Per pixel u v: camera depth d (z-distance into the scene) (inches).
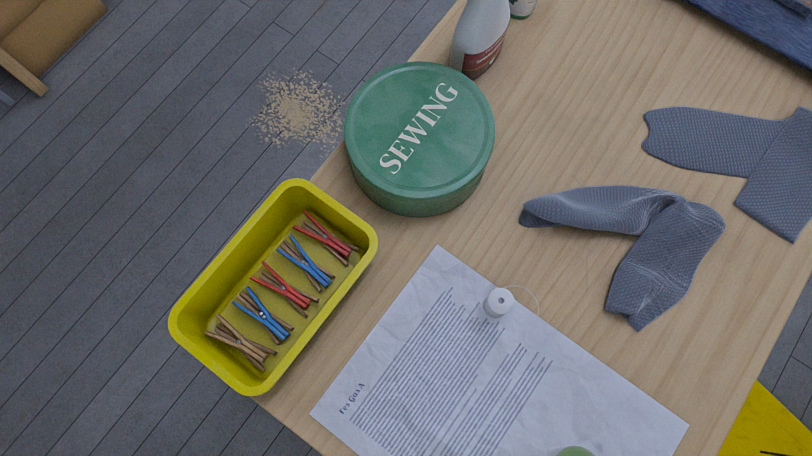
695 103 27.81
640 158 26.95
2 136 61.73
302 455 52.29
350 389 23.79
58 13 61.27
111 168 60.65
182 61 64.53
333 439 23.24
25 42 59.98
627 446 23.15
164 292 56.73
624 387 23.83
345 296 24.98
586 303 24.91
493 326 24.57
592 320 24.69
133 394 53.85
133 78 63.87
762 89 28.05
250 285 25.00
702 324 24.65
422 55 28.58
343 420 23.43
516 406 23.60
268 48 65.05
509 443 23.18
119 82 63.72
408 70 25.18
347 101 63.06
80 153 61.16
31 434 52.79
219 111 62.67
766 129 27.23
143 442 52.60
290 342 24.27
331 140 61.66
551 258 25.50
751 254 25.57
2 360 54.75
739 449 52.02
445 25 29.11
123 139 61.65
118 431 52.88
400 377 23.94
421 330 24.52
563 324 24.64
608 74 28.28
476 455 23.04
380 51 64.96
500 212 26.14
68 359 54.79
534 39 28.87
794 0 27.65
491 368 24.05
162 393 53.88
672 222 24.98
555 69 28.36
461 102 24.70
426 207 24.64
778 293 25.05
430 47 28.72
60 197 59.67
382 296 24.98
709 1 28.64
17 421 53.12
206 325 24.30
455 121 24.43
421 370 24.02
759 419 52.79
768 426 52.61
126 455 52.27
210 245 58.17
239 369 22.81
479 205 26.24
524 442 23.19
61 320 55.89
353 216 23.18
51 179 60.27
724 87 28.08
